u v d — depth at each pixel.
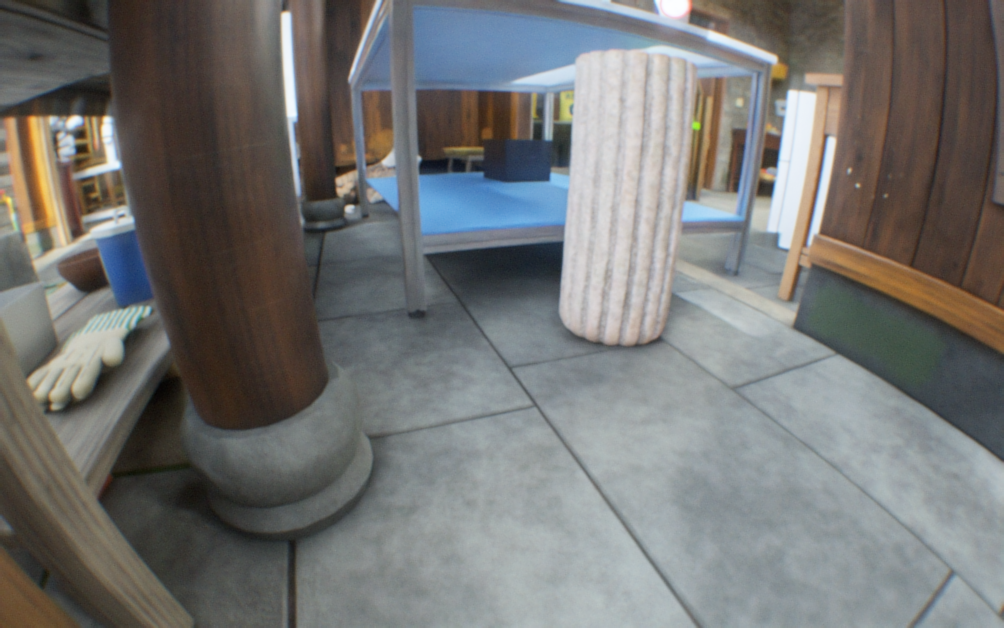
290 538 0.485
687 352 0.941
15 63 0.242
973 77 0.423
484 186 1.869
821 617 0.358
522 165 2.009
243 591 0.414
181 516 0.501
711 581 0.430
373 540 0.498
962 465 0.519
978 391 0.565
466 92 3.221
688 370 0.870
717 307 1.195
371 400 0.776
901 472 0.539
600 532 0.510
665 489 0.572
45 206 2.388
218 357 0.385
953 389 0.626
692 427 0.697
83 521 0.240
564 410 0.751
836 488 0.535
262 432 0.429
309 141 1.911
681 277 1.449
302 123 1.869
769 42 3.751
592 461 0.631
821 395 0.765
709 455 0.631
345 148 3.139
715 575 0.437
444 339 1.002
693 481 0.582
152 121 0.272
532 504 0.556
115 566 0.263
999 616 0.252
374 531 0.511
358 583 0.441
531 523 0.527
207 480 0.433
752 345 0.972
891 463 0.563
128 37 0.233
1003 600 0.266
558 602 0.423
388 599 0.425
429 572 0.460
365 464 0.569
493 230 1.071
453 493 0.575
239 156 0.324
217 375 0.394
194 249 0.332
